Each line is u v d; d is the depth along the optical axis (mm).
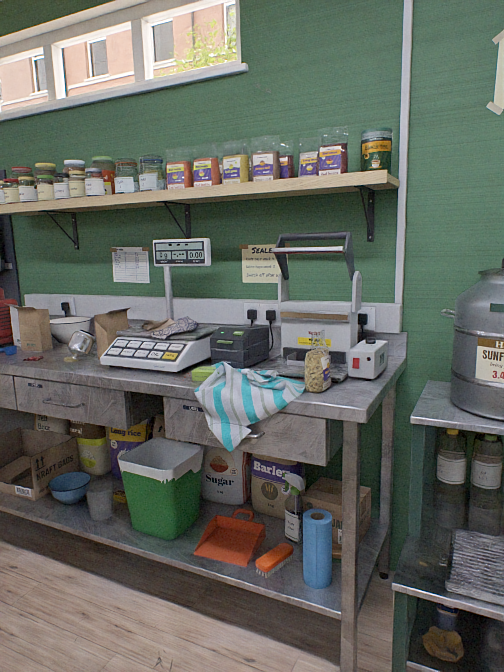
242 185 1650
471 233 1588
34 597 1840
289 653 1558
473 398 1355
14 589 1888
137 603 1795
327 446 1300
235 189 1664
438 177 1601
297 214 1837
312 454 1308
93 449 2271
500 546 1356
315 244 1828
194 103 1941
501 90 1479
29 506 2032
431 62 1548
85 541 2185
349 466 1292
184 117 1972
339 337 1583
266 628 1661
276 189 1599
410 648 1369
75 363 1781
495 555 1318
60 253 2415
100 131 2170
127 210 2185
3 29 2310
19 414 2635
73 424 2318
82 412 1673
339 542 1703
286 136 1801
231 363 1625
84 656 1567
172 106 1987
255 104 1830
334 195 1762
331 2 1647
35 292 2545
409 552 1379
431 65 1550
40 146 2343
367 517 1776
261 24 1765
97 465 2280
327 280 1833
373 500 1916
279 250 1548
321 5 1663
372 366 1431
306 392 1358
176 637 1633
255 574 1575
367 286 1770
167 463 1974
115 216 2221
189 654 1564
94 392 1629
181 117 1978
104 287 2329
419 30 1547
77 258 2371
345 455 1291
